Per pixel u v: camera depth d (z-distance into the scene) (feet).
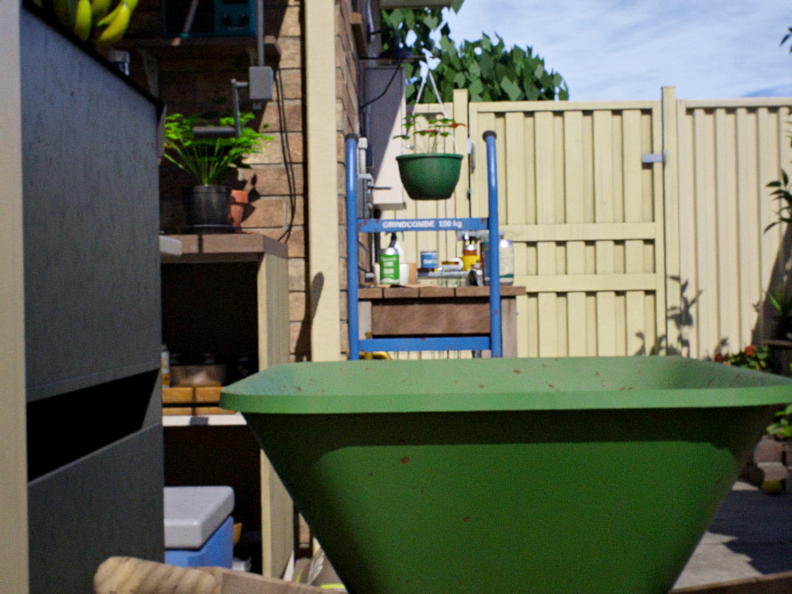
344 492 4.889
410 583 5.025
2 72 3.259
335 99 12.068
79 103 5.424
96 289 5.655
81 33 8.705
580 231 22.923
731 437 4.827
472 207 22.956
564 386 7.269
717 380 6.145
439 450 4.809
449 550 4.969
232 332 12.092
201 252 10.100
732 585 4.527
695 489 4.889
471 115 22.965
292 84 12.206
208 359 11.776
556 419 4.758
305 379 7.201
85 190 5.496
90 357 5.529
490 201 10.409
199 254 10.265
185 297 12.101
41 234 4.838
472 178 22.958
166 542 8.252
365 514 4.918
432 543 4.958
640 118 22.975
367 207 13.814
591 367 7.370
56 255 5.035
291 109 12.204
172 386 10.777
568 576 5.008
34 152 4.767
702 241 22.992
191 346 12.097
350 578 5.113
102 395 7.039
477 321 12.550
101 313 5.737
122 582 2.979
